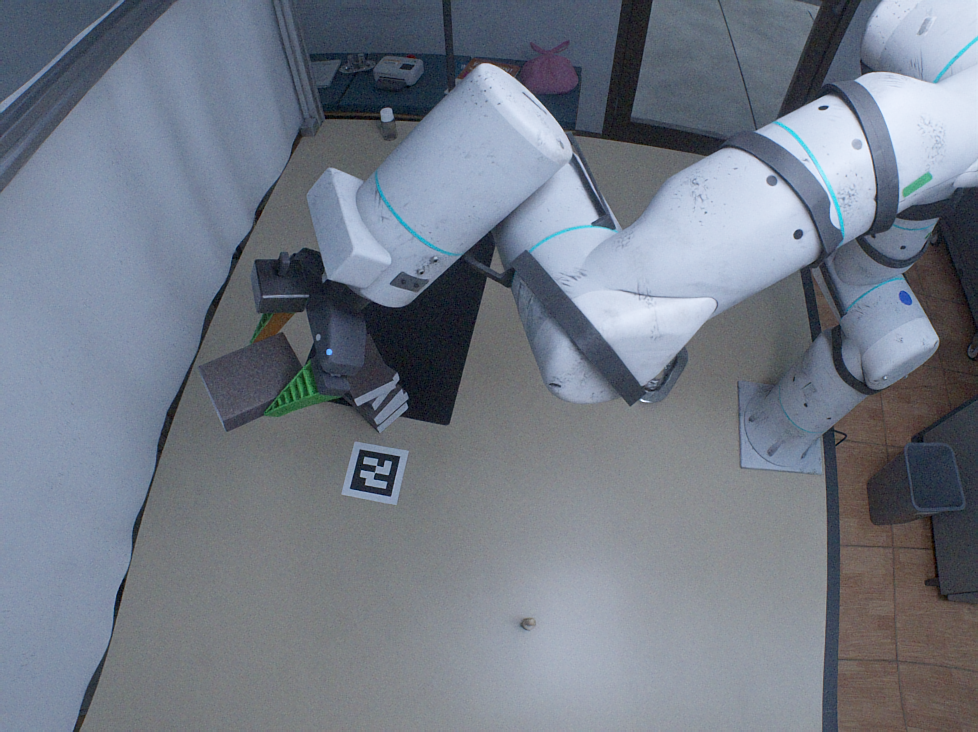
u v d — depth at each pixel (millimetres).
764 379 1036
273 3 1096
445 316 1107
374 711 762
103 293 777
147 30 727
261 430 996
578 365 371
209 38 904
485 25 2065
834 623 803
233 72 1023
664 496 931
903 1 340
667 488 938
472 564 883
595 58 2116
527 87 1996
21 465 618
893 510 1520
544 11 1963
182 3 783
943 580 1449
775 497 921
